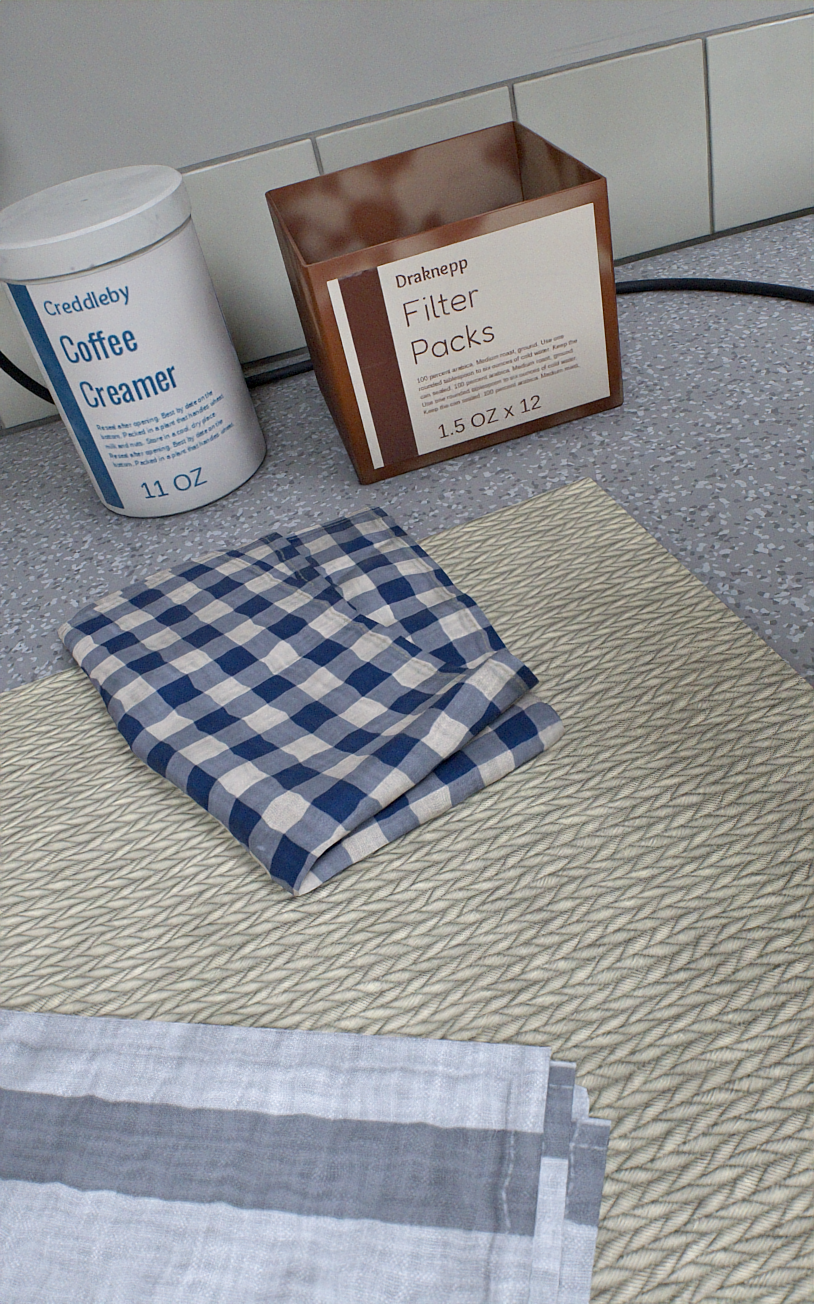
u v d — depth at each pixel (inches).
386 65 20.90
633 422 18.43
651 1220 8.59
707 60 21.54
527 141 19.47
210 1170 9.50
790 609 14.02
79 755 14.45
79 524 19.69
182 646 15.13
